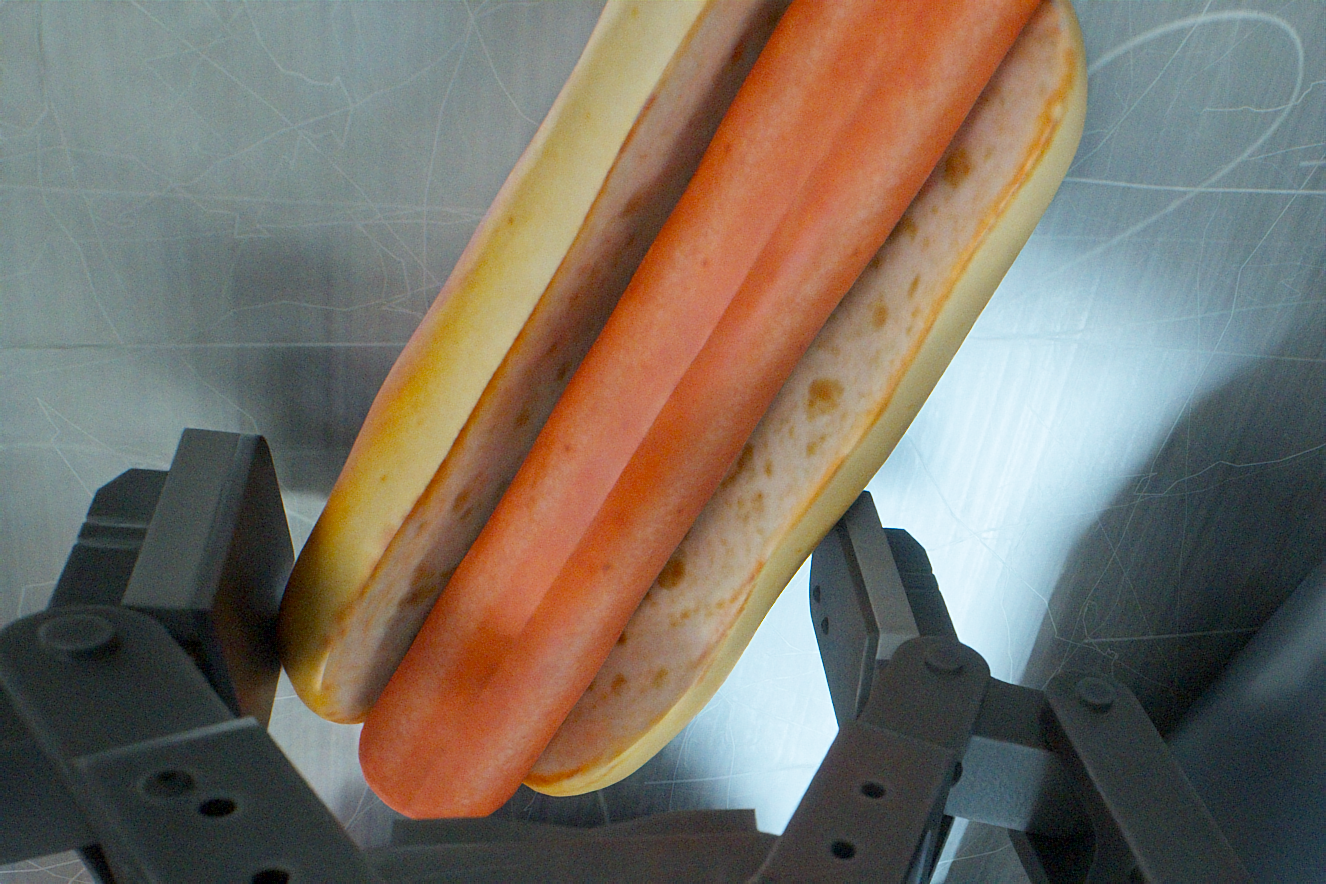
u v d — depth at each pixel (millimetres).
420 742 147
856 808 116
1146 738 144
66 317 147
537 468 141
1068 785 149
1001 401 183
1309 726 170
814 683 204
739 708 202
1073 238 172
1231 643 225
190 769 100
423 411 136
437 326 136
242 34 136
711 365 134
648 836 116
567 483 139
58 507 158
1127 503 200
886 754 122
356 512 138
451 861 107
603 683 163
